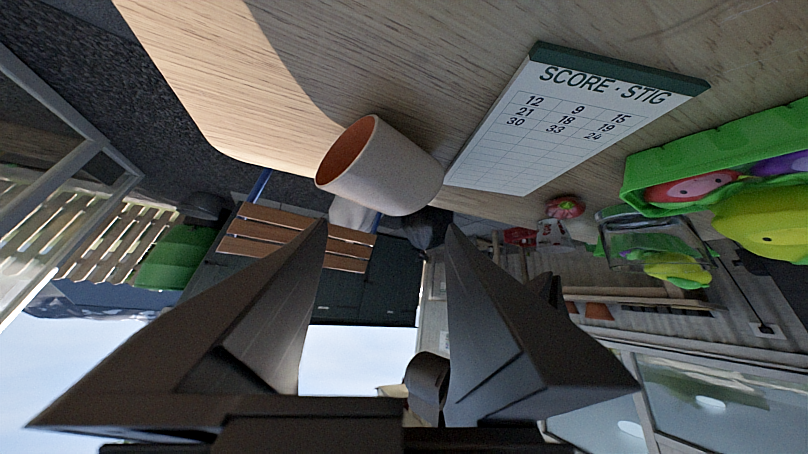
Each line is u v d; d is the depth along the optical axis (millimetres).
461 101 151
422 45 120
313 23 115
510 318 58
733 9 95
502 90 140
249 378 61
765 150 122
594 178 222
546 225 323
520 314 59
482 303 69
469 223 2097
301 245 82
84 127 1126
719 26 101
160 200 2301
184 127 1125
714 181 149
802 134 117
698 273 267
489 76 133
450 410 97
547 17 103
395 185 158
